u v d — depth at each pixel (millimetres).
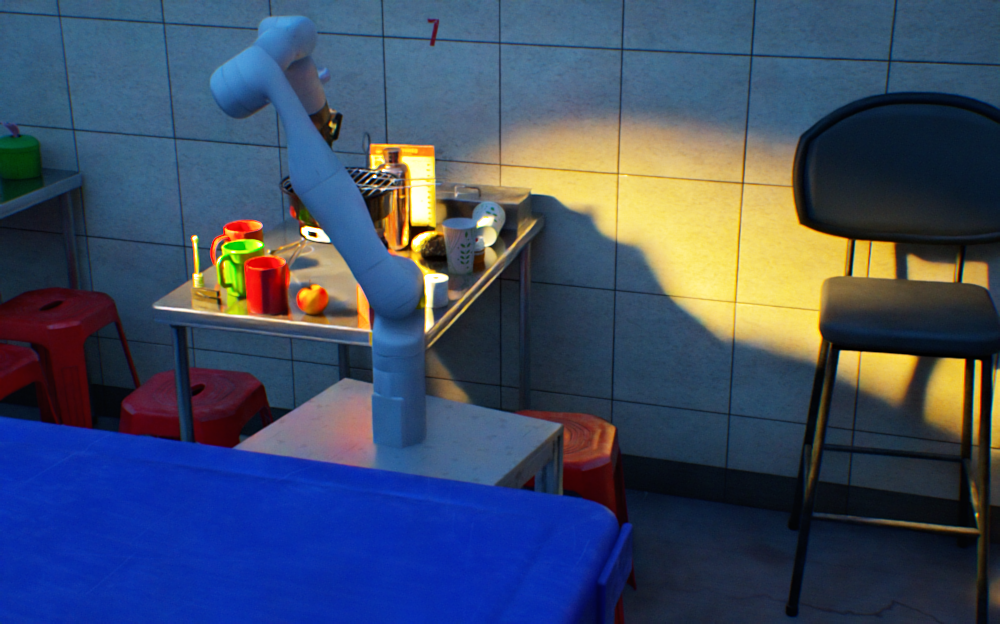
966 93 3183
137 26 3754
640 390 3665
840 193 3234
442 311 2892
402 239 3256
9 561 1312
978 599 3108
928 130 3178
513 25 3443
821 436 3076
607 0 3354
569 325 3664
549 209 3573
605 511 1395
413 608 1231
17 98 3939
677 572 3378
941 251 3315
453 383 3826
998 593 3303
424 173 3322
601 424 3090
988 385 2975
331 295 2984
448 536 1347
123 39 3779
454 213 3450
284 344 3948
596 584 1299
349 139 3677
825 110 3286
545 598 1245
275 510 1397
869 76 3232
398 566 1296
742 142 3369
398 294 2400
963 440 3379
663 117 3406
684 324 3567
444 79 3543
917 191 3215
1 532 1362
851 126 3196
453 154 3603
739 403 3594
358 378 3912
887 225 3245
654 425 3686
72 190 3988
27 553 1325
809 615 3208
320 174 2345
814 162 3217
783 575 3368
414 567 1295
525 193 3481
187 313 2904
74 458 1509
